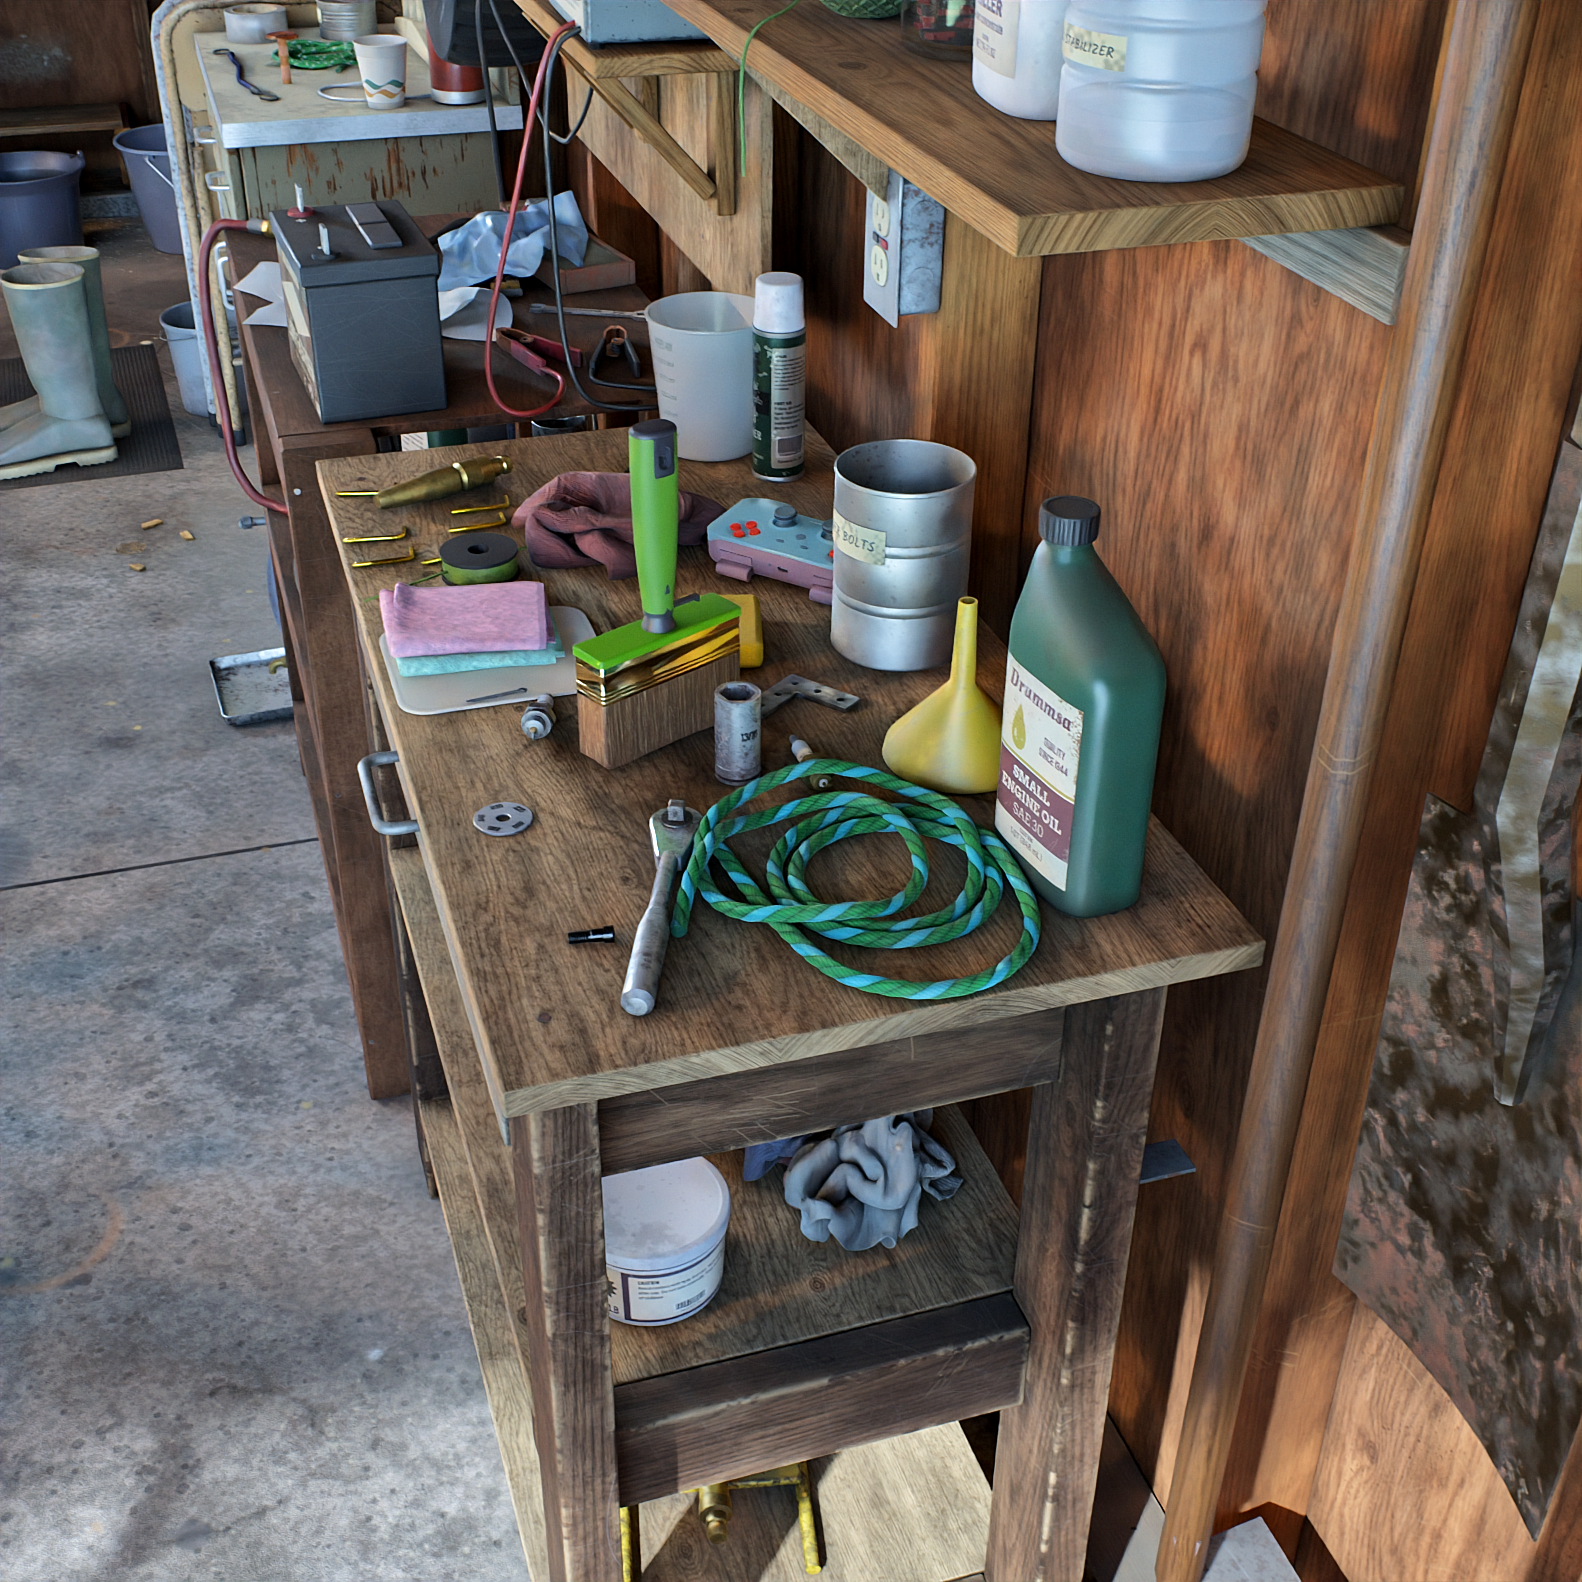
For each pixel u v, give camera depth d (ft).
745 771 4.183
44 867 8.624
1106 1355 4.316
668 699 4.276
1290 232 2.958
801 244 6.786
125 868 8.634
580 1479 3.981
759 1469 4.410
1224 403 4.187
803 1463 5.355
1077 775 3.625
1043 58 3.228
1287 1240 4.045
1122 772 3.617
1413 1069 2.964
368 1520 5.763
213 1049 7.581
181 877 8.571
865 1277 4.580
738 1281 4.564
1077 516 3.566
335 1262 6.637
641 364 6.608
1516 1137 2.775
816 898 3.848
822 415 6.860
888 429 6.233
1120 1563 5.296
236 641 10.451
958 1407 4.520
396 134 9.648
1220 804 4.487
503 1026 3.499
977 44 3.390
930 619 4.589
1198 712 4.520
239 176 9.660
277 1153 7.089
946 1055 3.916
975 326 4.962
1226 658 4.353
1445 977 2.850
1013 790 3.840
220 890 8.490
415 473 5.627
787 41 3.827
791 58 3.694
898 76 3.573
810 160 6.554
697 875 3.817
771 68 3.777
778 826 4.067
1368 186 2.964
